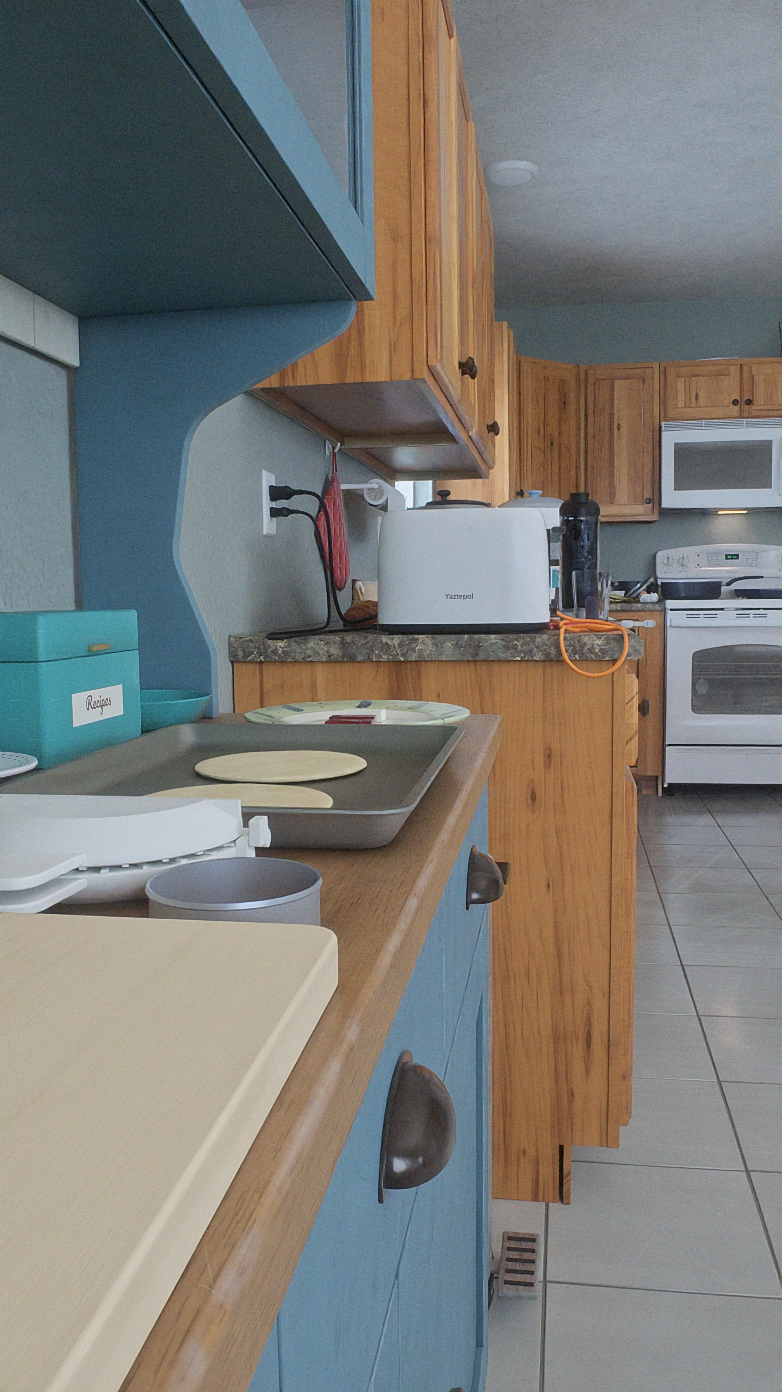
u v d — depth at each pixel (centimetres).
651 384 503.4
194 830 45.2
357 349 165.2
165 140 66.0
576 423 508.8
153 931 35.1
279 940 34.1
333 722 93.0
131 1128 22.0
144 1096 23.4
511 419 431.4
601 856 159.9
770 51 277.3
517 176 359.5
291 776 71.0
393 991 38.3
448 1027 72.4
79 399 109.6
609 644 155.0
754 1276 146.8
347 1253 37.7
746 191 379.8
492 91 301.3
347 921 41.7
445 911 70.2
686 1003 247.6
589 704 157.9
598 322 535.4
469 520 158.0
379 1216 44.6
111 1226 18.5
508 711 160.0
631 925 162.6
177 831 44.7
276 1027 27.2
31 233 82.5
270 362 105.9
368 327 164.6
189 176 71.9
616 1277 147.7
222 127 64.3
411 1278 54.4
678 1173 174.6
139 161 69.1
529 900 162.4
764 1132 187.0
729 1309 140.0
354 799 65.4
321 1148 26.6
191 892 43.3
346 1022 31.9
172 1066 24.9
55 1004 28.8
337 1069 29.1
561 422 503.9
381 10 159.1
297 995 29.4
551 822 160.6
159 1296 18.5
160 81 58.1
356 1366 39.4
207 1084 24.0
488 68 287.5
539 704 159.1
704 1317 138.6
